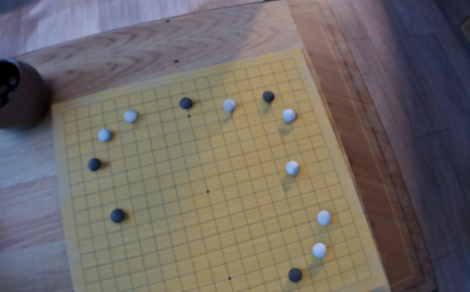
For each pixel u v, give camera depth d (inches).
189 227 14.72
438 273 32.78
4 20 39.93
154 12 41.26
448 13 44.27
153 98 16.67
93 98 16.46
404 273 32.45
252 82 17.35
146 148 15.79
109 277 13.76
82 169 15.23
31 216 15.41
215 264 14.28
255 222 14.99
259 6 20.55
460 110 39.76
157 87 16.89
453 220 34.85
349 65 40.28
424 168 36.69
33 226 15.26
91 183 15.05
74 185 14.96
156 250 14.30
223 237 14.68
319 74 39.52
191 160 15.74
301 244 14.80
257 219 15.04
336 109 38.11
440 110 39.47
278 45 19.64
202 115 16.54
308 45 40.82
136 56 18.76
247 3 42.63
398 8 44.69
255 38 19.70
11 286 14.15
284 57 18.00
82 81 18.03
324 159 16.21
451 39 43.76
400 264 32.74
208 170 15.64
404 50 42.12
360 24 42.93
